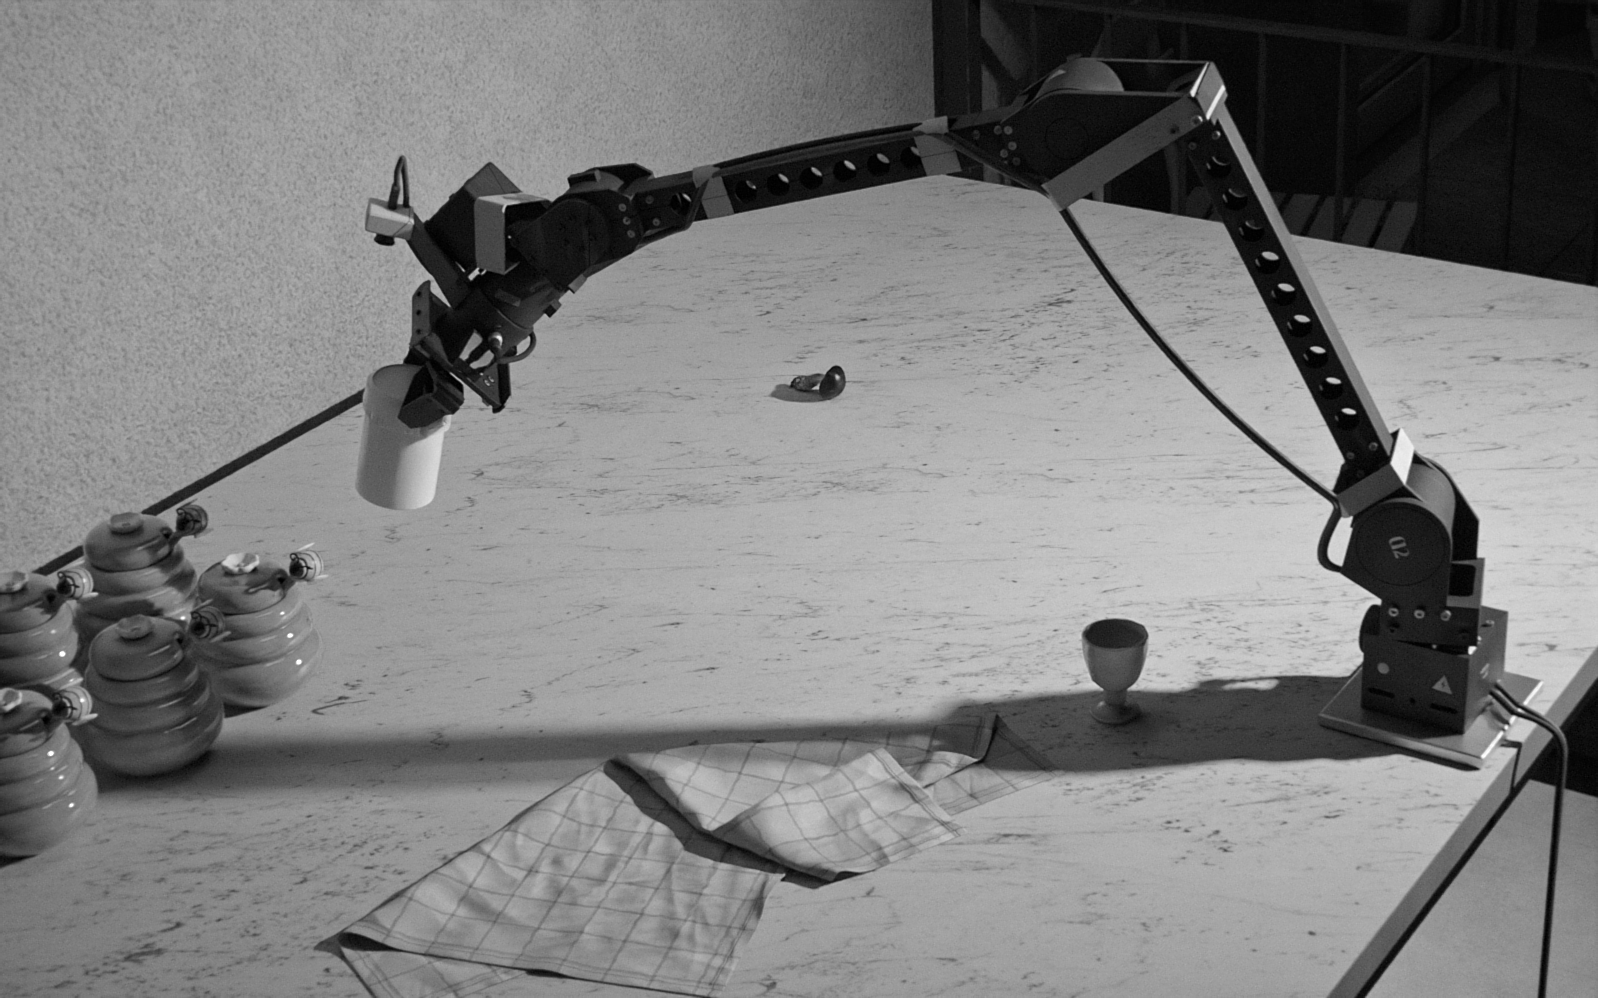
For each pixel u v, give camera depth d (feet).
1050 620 7.538
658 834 6.660
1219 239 10.043
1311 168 16.834
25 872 6.657
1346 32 11.418
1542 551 7.760
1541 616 7.427
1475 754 6.753
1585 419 8.523
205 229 8.675
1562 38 13.334
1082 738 6.978
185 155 8.535
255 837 6.748
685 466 8.530
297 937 6.358
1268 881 6.373
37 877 6.635
